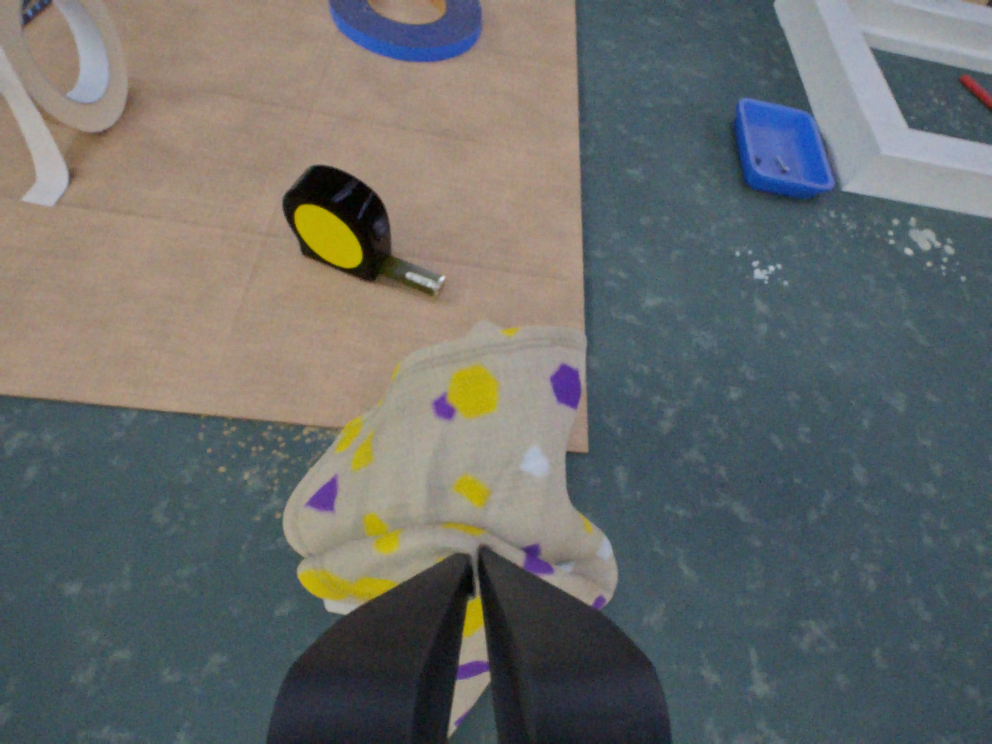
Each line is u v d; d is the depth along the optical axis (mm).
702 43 518
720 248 386
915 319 388
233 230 309
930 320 390
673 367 327
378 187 346
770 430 318
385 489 143
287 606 229
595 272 353
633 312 342
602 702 61
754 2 579
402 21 416
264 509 246
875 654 266
